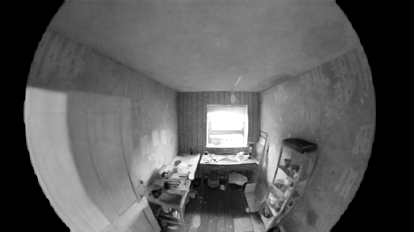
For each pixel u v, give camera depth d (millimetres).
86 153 311
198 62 921
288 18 230
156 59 803
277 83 1367
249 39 512
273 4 191
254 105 2228
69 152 197
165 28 434
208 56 801
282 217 609
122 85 793
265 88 1798
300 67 673
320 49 291
